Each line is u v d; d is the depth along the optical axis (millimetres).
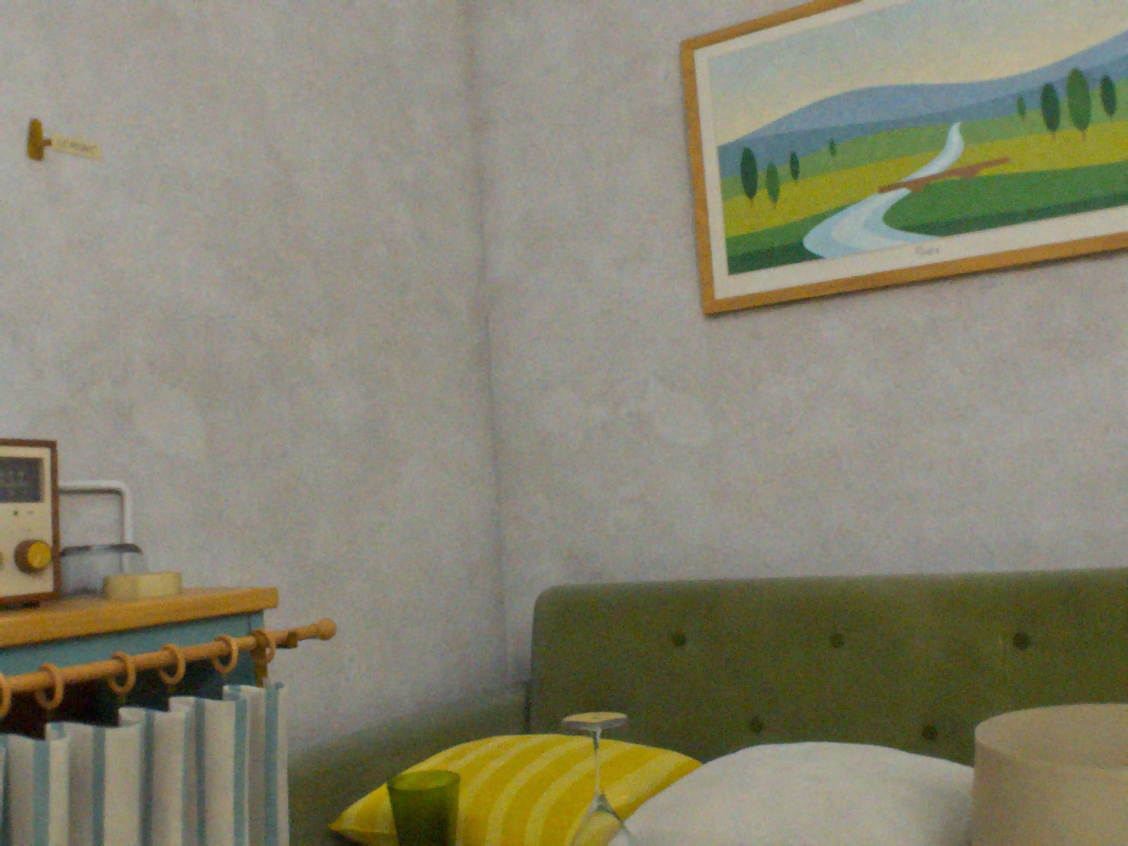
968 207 1663
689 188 1951
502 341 2164
